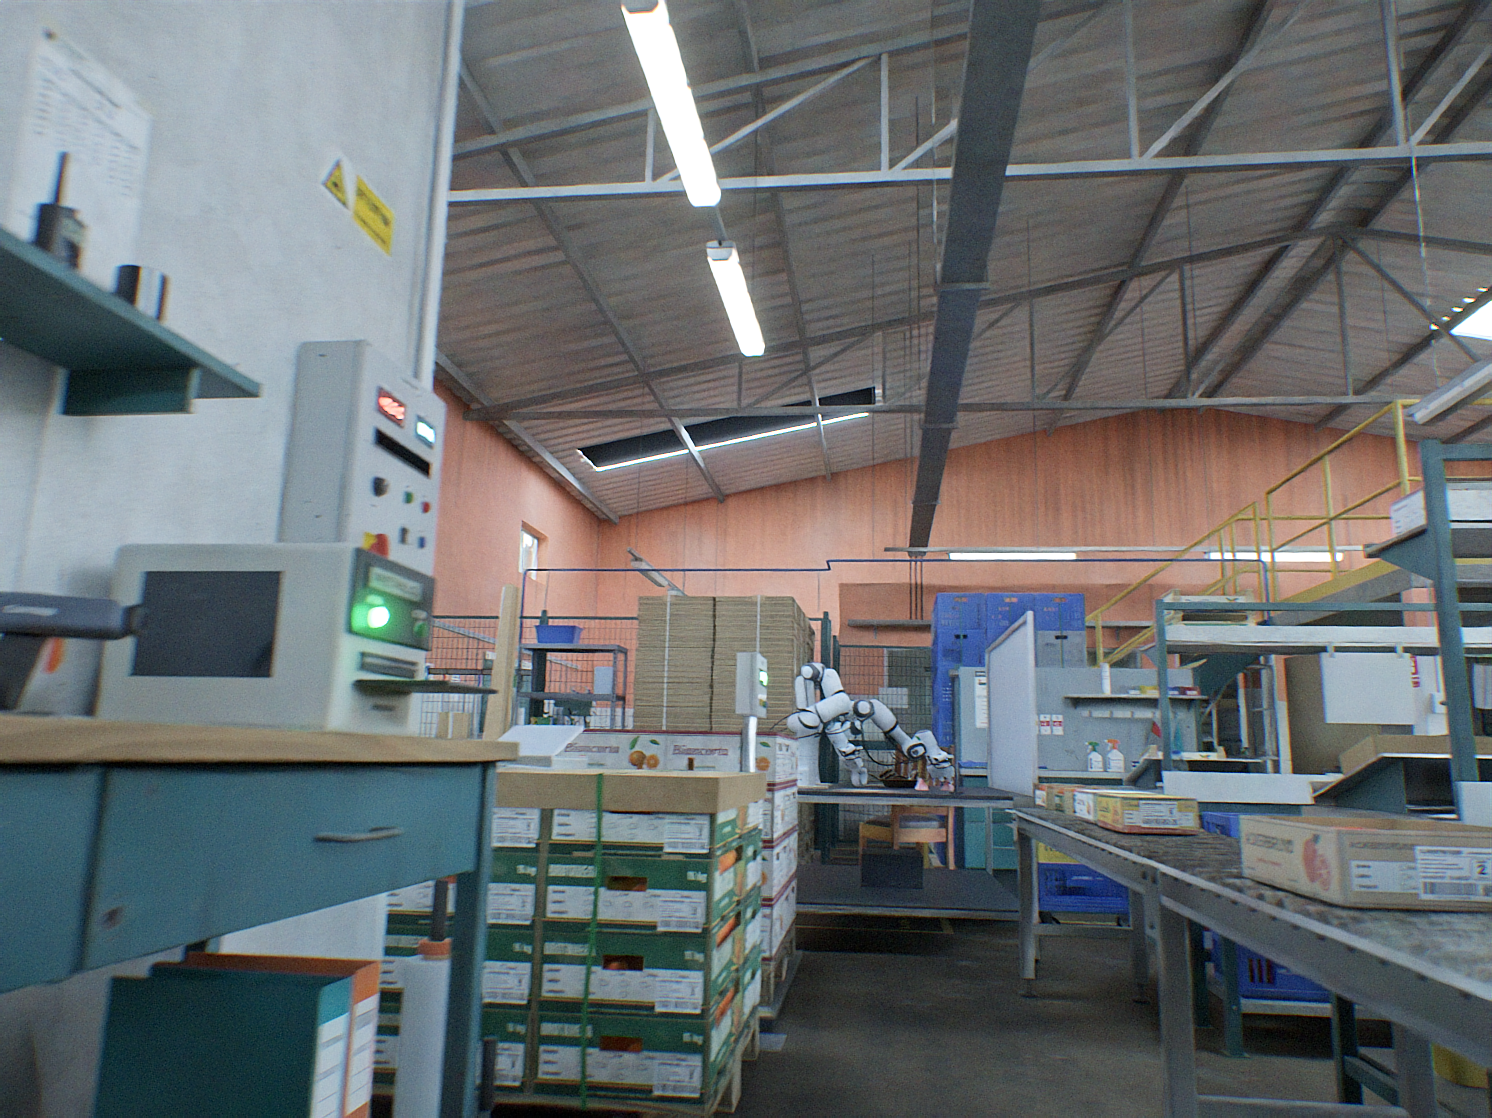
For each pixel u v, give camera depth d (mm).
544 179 7642
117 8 1485
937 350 5722
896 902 4957
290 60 1919
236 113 1757
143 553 1398
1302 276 11853
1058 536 15868
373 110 2233
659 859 2373
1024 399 14587
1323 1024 3717
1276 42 7640
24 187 1321
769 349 10966
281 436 1888
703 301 10004
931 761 5749
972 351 12465
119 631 1148
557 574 14518
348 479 1885
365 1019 1395
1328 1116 1933
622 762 3780
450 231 8082
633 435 13291
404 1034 1998
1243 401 10248
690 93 3926
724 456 14724
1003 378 13615
